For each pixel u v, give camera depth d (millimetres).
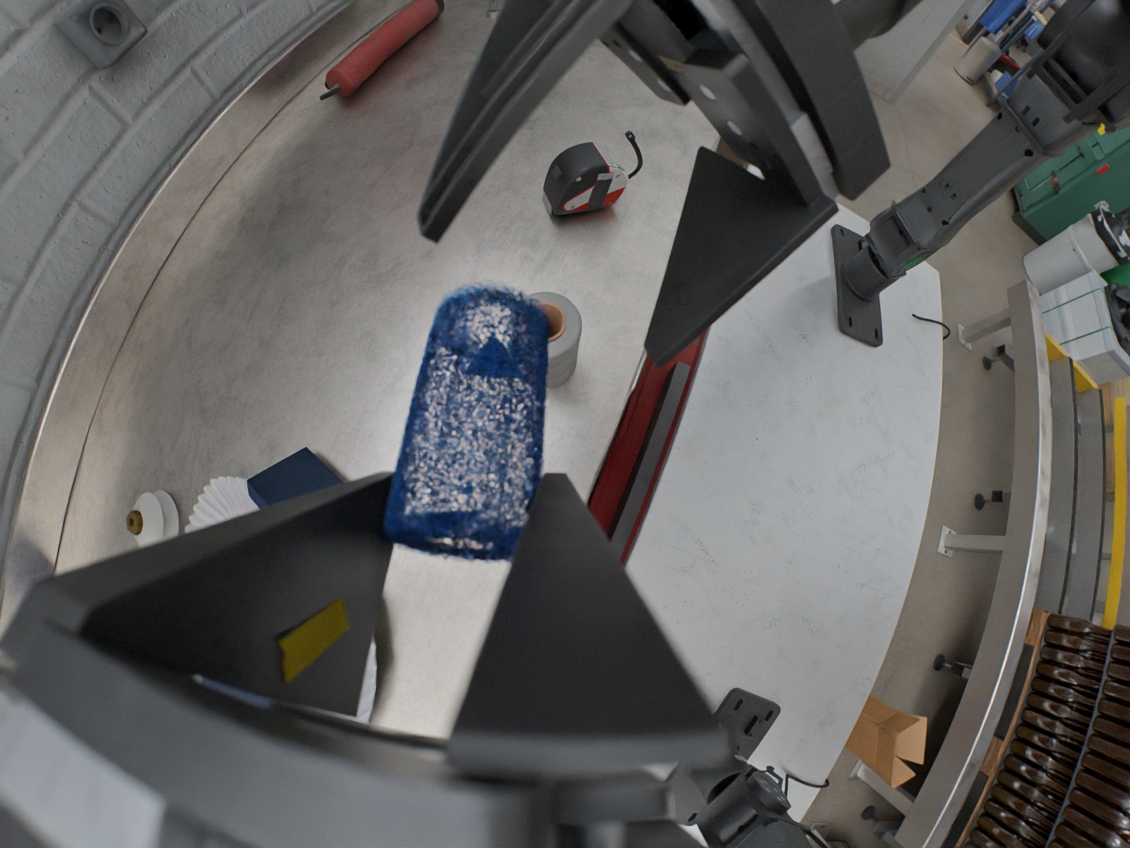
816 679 342
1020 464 876
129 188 307
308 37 407
